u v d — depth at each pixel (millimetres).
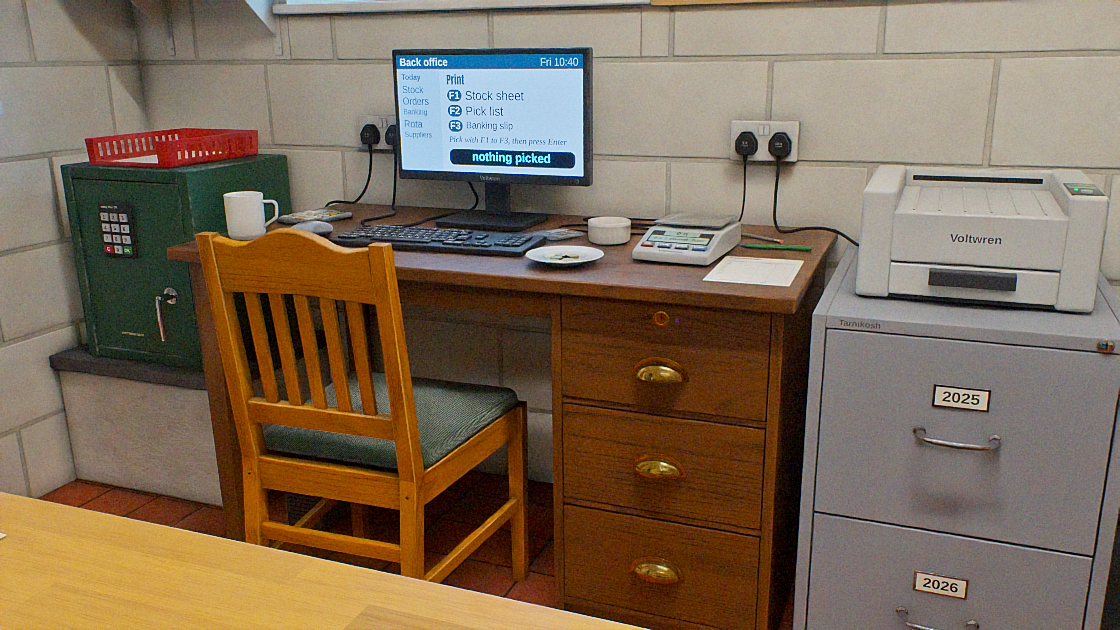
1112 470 1460
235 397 1715
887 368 1544
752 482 1687
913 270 1604
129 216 2347
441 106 2211
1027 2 1884
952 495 1560
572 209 2356
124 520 498
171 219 2312
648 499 1774
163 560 458
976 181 1818
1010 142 1959
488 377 2577
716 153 2187
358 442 1740
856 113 2053
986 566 1570
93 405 2553
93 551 468
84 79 2565
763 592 1736
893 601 1645
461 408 1880
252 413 1726
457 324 2570
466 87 2175
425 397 1914
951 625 1618
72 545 474
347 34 2461
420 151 2262
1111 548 1490
